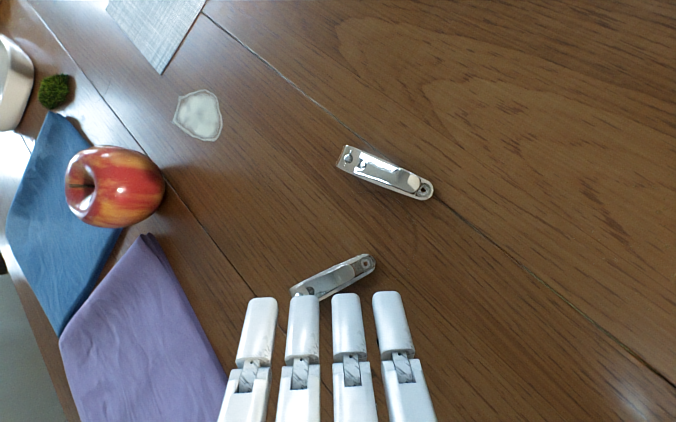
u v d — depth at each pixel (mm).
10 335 513
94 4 366
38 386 500
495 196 170
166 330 265
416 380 107
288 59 237
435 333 178
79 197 247
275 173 235
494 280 167
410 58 196
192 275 264
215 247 255
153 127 302
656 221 141
